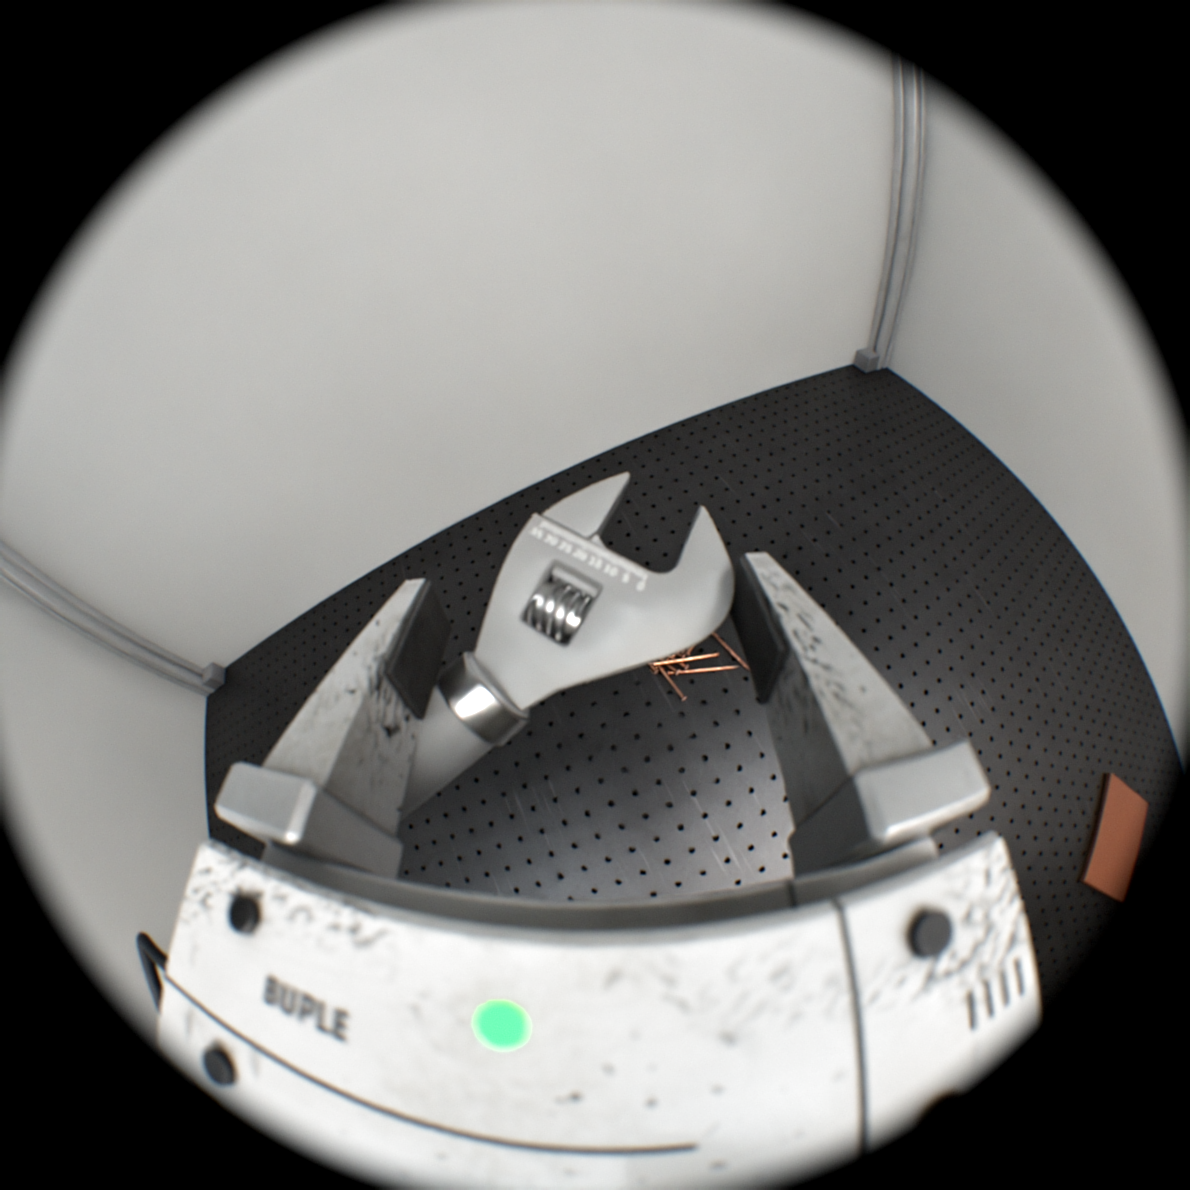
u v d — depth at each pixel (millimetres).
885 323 483
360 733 66
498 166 219
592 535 106
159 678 441
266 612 528
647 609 98
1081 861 132
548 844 340
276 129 96
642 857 317
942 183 197
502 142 197
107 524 260
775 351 521
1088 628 253
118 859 203
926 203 251
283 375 297
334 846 50
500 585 102
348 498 458
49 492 167
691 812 329
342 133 132
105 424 189
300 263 218
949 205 218
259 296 220
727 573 100
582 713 400
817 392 563
